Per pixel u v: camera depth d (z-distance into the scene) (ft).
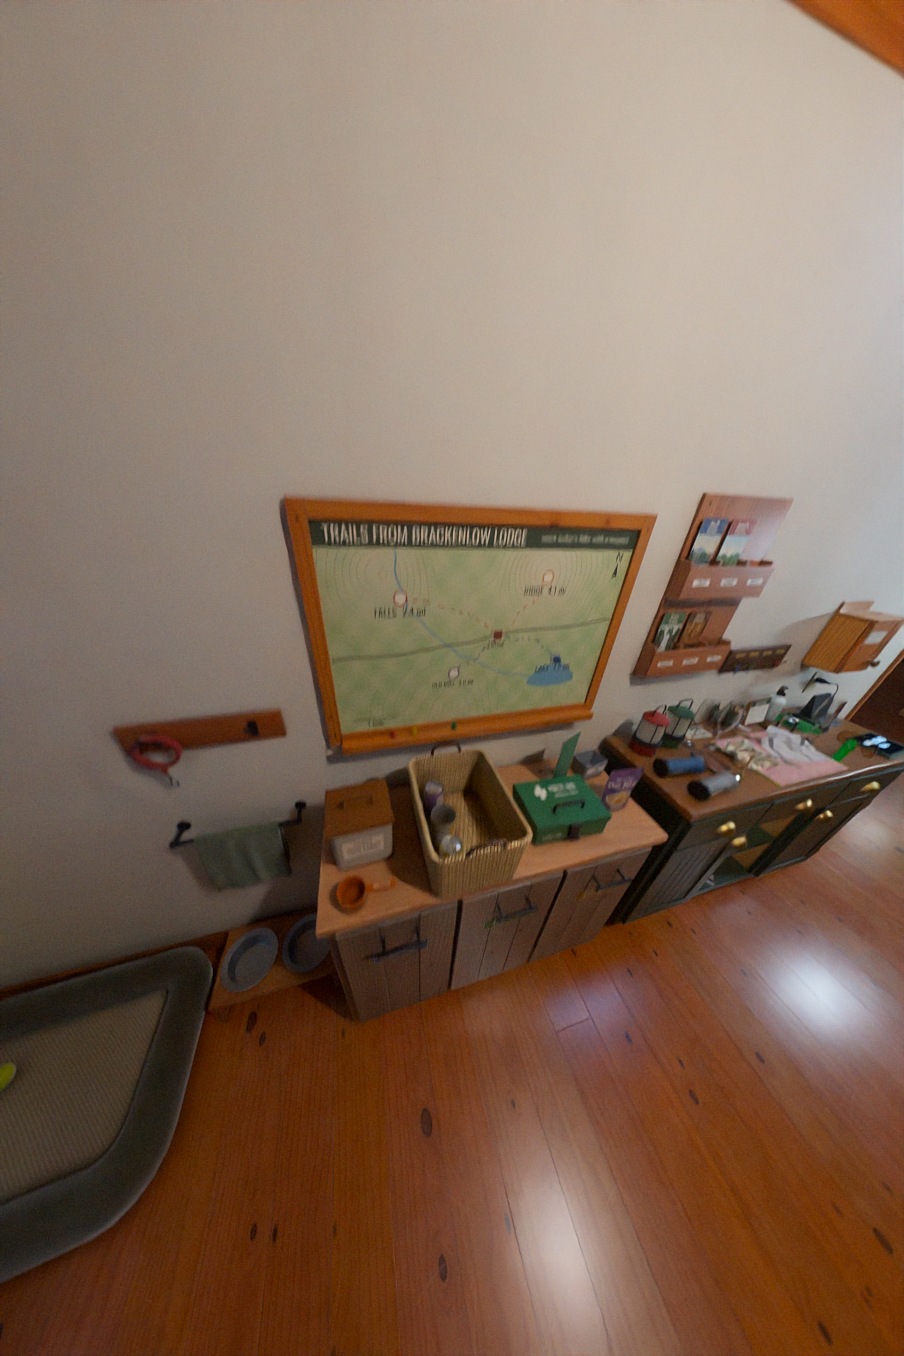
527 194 1.765
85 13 1.235
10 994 3.832
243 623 2.486
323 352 1.863
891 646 5.312
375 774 3.667
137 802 3.032
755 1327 2.484
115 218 1.471
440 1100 3.393
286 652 2.689
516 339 2.063
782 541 3.525
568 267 1.957
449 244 1.782
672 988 4.279
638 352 2.276
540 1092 3.464
